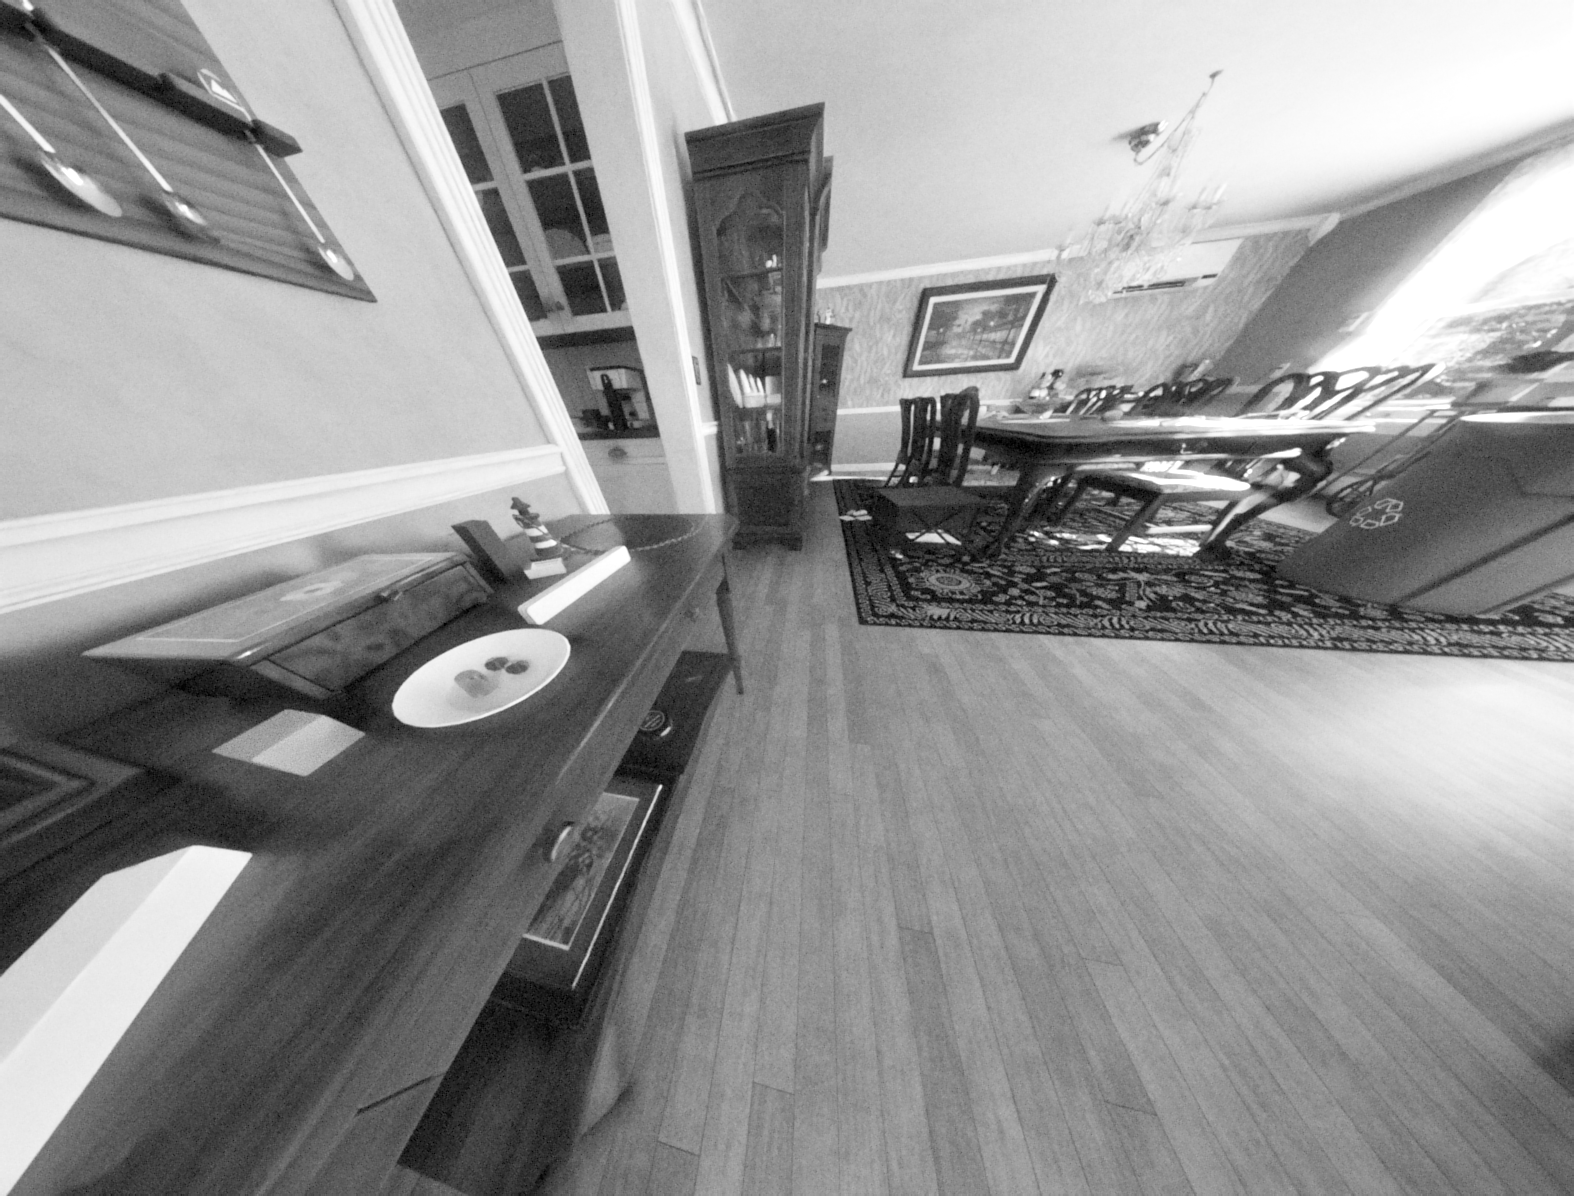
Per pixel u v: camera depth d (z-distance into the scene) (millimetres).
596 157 902
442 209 434
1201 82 1367
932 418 2229
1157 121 1552
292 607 237
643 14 842
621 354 1761
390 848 152
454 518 488
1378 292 2332
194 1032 108
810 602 1542
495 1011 384
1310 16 1142
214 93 262
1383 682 971
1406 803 696
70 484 234
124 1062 103
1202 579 1529
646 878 489
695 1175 395
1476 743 799
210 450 287
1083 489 2026
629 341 1713
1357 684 969
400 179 398
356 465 379
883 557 1938
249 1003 113
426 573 290
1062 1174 384
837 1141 408
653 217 967
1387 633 1146
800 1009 499
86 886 145
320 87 332
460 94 1062
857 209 2110
